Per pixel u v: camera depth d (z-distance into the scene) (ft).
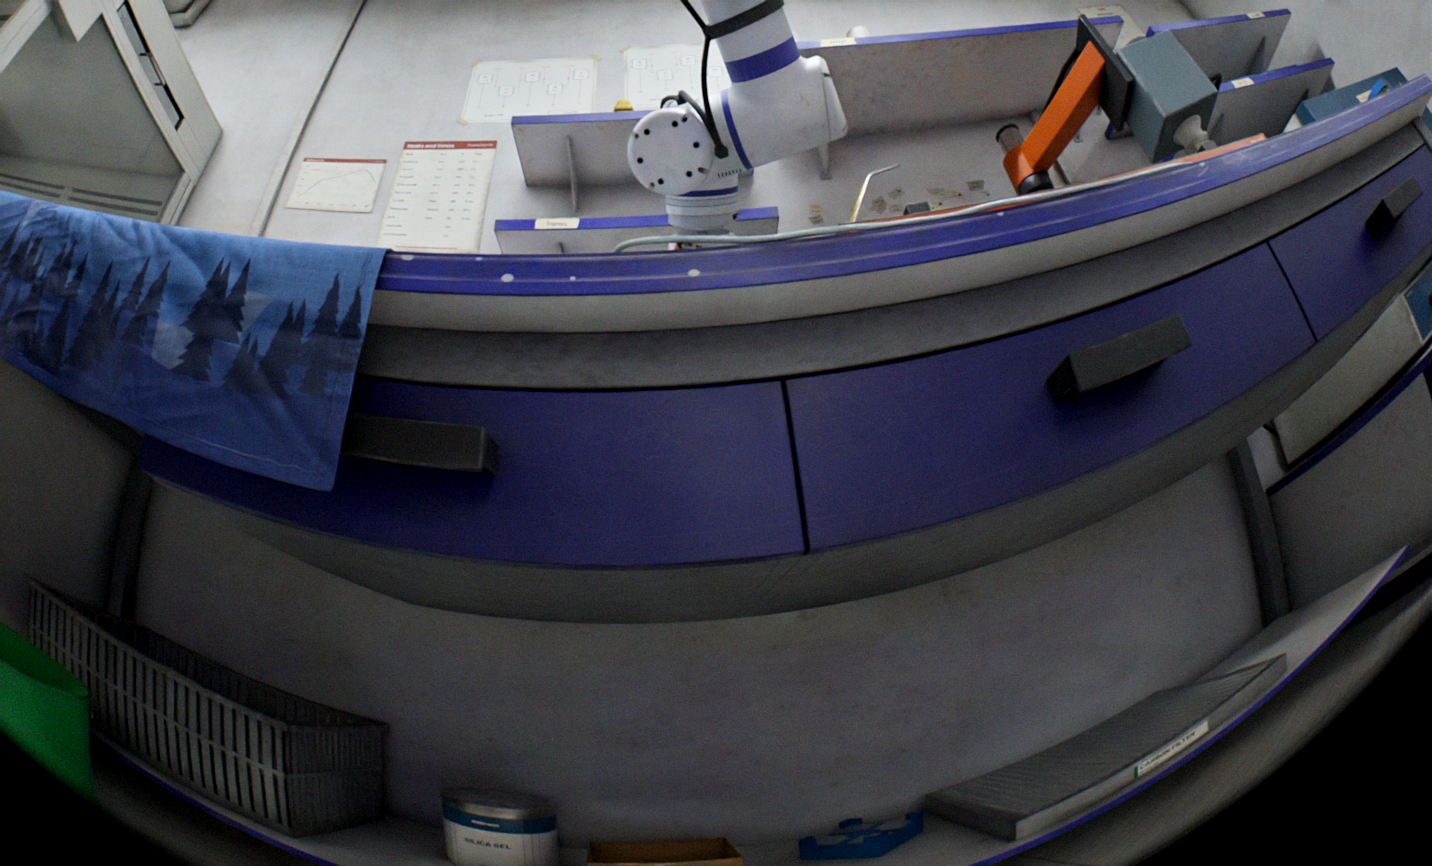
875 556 1.027
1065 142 3.512
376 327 1.269
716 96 2.657
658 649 1.922
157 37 3.916
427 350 1.231
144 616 1.440
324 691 1.471
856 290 1.245
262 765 0.578
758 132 2.513
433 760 1.253
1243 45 3.857
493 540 0.891
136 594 1.545
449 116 4.882
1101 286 1.225
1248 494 1.701
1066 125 3.430
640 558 0.871
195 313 1.065
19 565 0.910
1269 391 1.057
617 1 6.025
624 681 1.772
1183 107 2.644
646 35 5.608
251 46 5.655
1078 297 1.216
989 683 1.475
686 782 1.258
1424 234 0.919
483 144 4.637
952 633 1.784
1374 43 2.864
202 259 1.180
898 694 1.558
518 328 1.275
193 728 0.590
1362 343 1.503
